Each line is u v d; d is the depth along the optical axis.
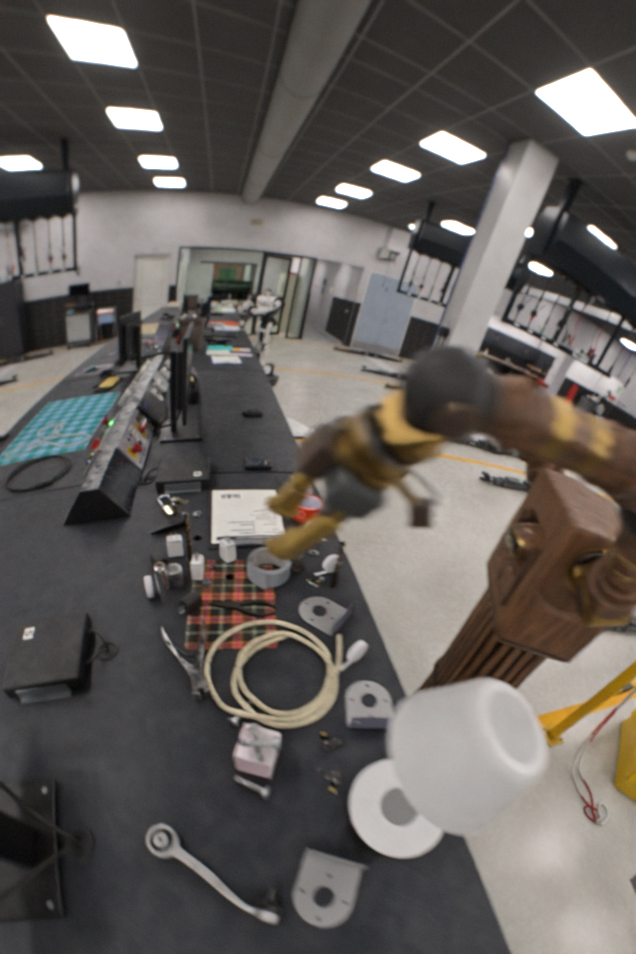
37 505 0.868
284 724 0.706
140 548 0.873
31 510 0.850
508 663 1.003
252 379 1.910
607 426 0.244
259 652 0.794
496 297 2.659
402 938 0.548
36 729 0.554
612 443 0.244
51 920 0.397
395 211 4.345
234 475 1.172
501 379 0.211
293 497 0.354
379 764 0.704
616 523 0.716
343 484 0.262
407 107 1.090
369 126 1.452
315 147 1.986
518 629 0.840
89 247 3.728
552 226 1.939
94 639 0.694
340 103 1.117
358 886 0.583
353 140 1.762
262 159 2.151
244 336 2.894
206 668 0.725
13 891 0.387
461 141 1.454
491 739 0.367
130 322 1.479
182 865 0.523
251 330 7.344
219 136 1.639
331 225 5.308
